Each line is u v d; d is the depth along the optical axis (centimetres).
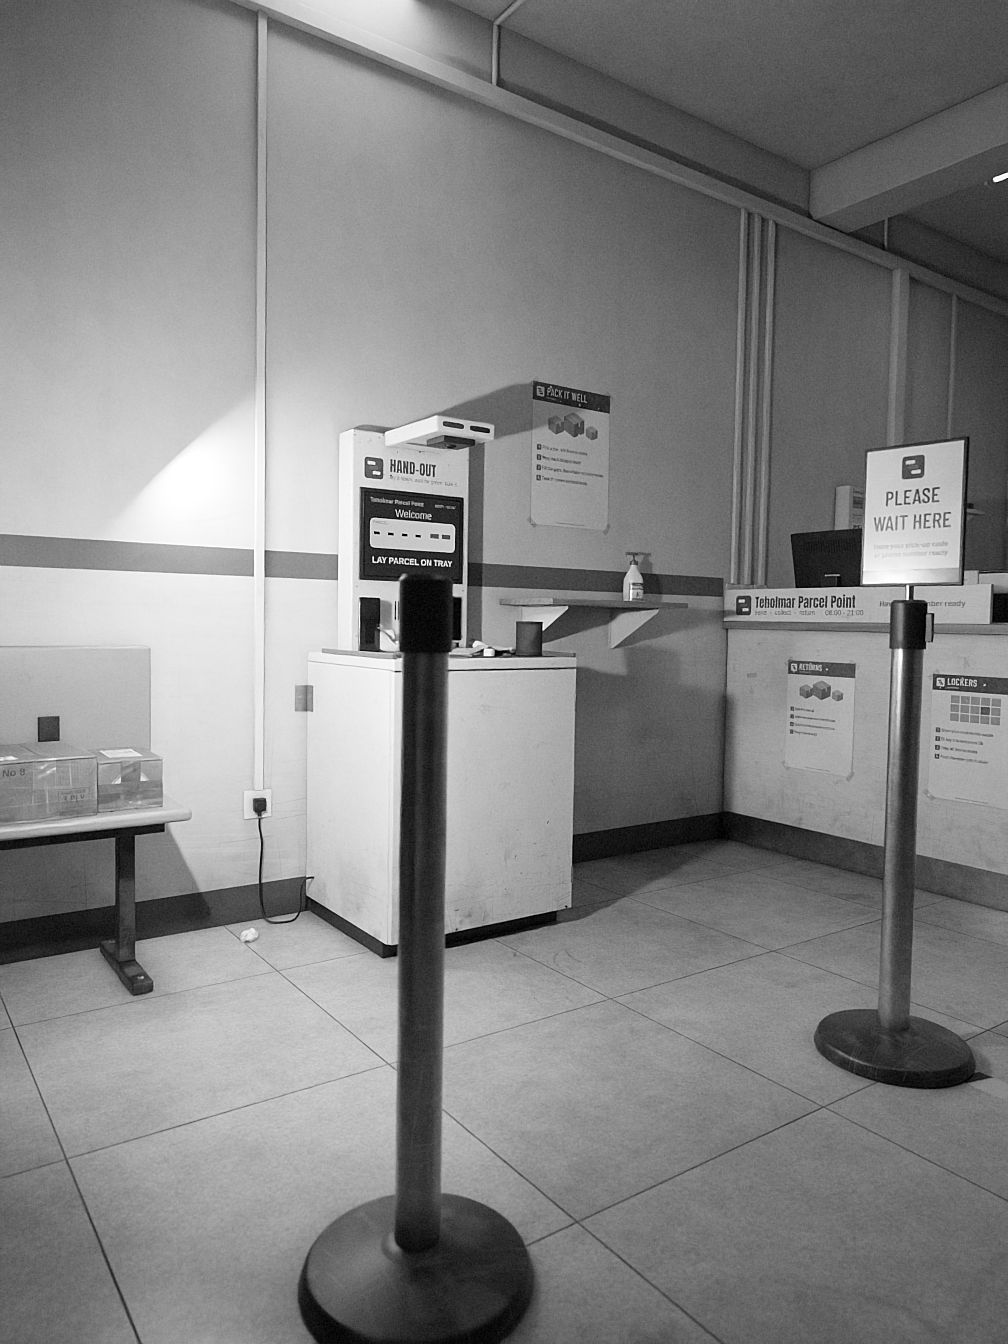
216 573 265.6
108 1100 173.0
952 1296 126.0
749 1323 120.5
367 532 281.1
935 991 231.9
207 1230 136.9
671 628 372.5
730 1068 189.7
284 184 271.7
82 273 241.7
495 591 322.1
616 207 345.3
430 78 295.4
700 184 364.3
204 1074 183.4
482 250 312.3
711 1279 128.5
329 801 271.3
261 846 274.0
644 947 259.8
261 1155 156.2
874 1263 132.3
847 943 266.0
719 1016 214.9
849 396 432.5
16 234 232.6
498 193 314.8
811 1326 120.2
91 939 250.9
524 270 322.6
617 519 353.0
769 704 373.9
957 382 485.2
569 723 273.4
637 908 295.2
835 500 429.9
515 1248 129.1
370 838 250.3
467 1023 208.8
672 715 375.2
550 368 331.2
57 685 239.1
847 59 327.6
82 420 243.4
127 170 246.8
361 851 254.8
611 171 343.0
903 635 191.6
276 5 263.8
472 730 253.7
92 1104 171.5
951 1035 198.9
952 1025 212.2
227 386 264.9
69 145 238.5
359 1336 113.5
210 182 259.4
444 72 296.1
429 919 122.3
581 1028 207.2
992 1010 221.0
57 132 236.8
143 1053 191.8
